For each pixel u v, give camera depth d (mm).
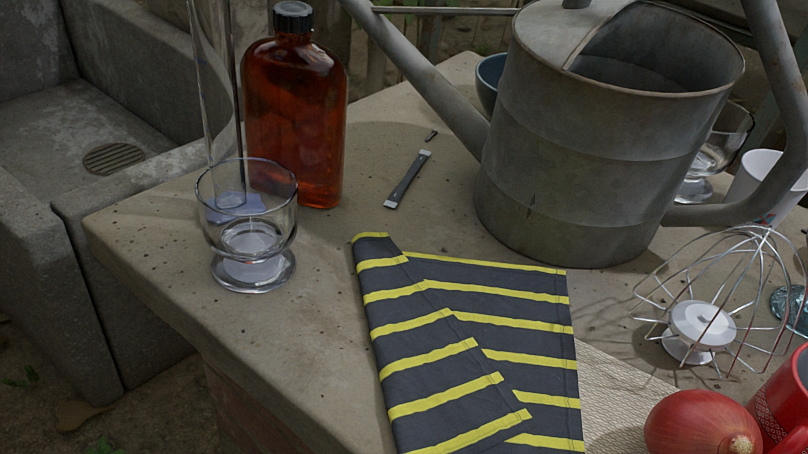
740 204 603
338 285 608
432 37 1682
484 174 664
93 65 1539
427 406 516
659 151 550
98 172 1347
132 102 1501
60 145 1407
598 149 548
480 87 780
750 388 563
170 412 1188
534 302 611
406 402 512
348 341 562
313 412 511
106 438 1130
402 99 855
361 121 809
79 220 907
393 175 736
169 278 596
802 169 553
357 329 573
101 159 1381
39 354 1254
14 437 1129
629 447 507
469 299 603
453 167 757
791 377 458
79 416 1158
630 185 574
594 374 555
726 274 665
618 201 586
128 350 1135
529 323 588
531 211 619
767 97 1221
